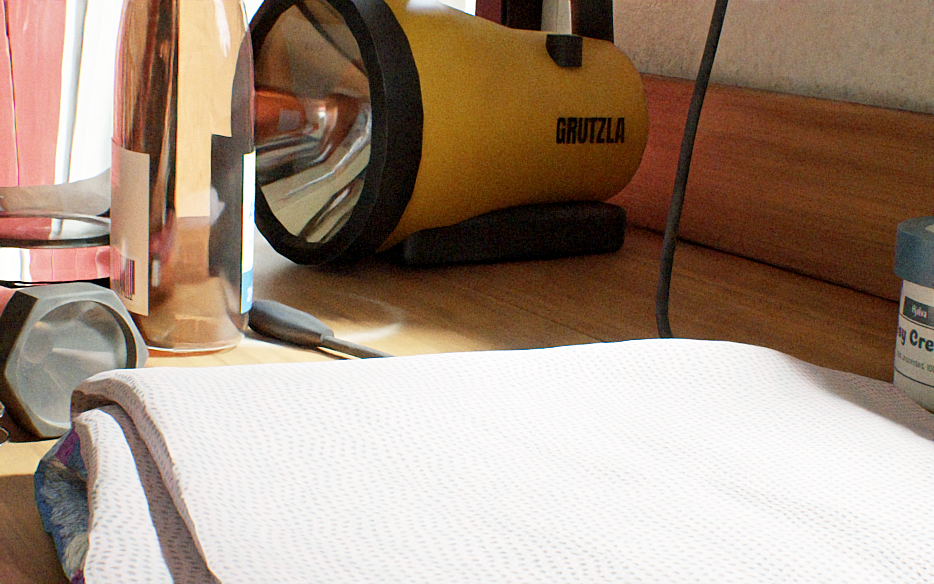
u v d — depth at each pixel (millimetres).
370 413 331
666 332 505
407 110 579
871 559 276
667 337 504
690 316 568
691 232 718
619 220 682
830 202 637
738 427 353
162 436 290
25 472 365
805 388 390
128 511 269
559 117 645
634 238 728
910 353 460
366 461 311
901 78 627
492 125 611
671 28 757
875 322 573
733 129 688
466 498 298
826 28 663
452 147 598
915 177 596
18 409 385
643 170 748
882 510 302
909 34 622
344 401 334
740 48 713
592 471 317
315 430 319
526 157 634
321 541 270
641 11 777
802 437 348
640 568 267
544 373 380
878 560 276
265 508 279
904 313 464
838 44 658
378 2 592
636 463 324
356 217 590
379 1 594
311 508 285
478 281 611
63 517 315
